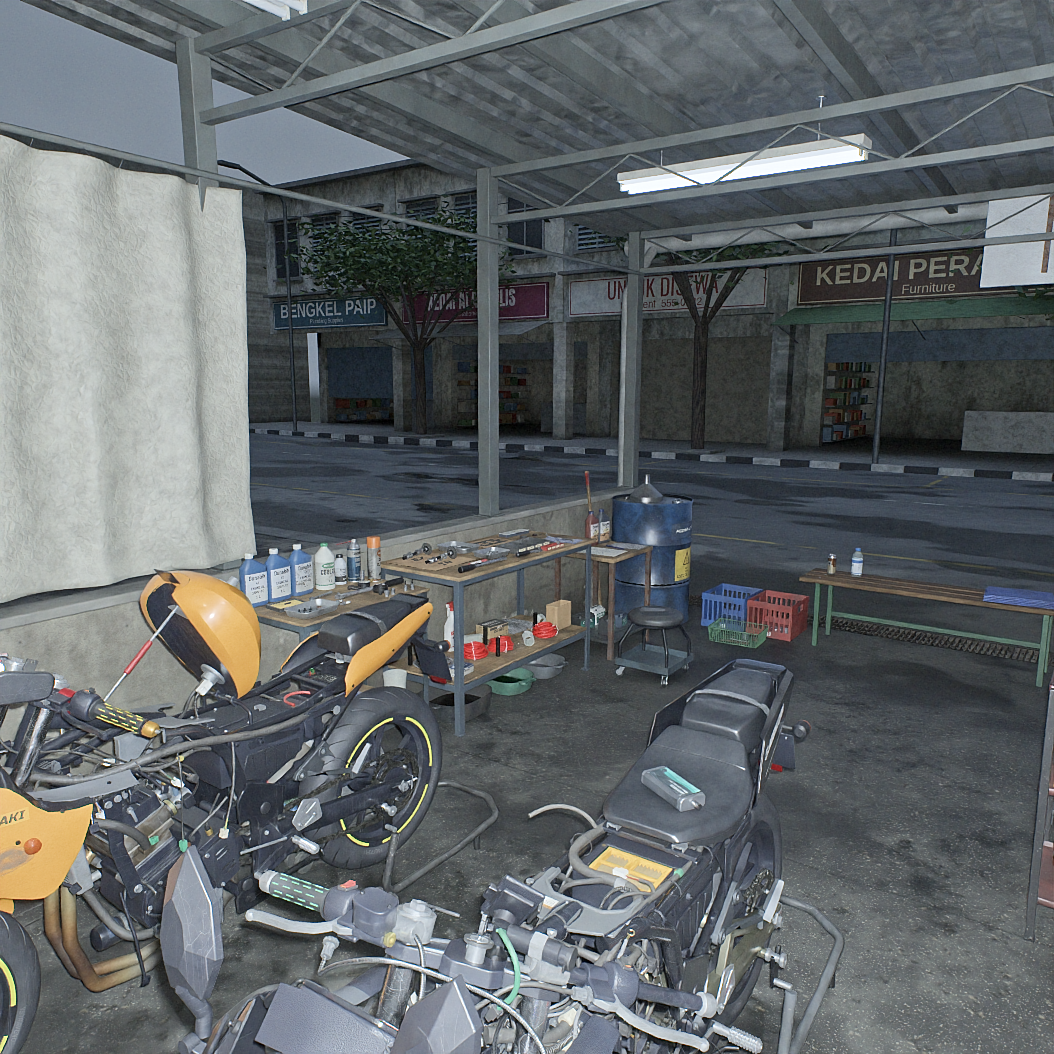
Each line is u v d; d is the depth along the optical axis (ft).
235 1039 3.445
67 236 9.765
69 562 10.248
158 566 11.010
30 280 9.620
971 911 9.204
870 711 14.691
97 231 9.997
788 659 17.399
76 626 10.211
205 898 3.476
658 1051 5.300
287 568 12.142
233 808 8.517
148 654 11.005
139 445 10.701
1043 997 7.962
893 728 13.982
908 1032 7.503
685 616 19.991
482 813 11.139
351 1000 4.268
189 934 3.441
